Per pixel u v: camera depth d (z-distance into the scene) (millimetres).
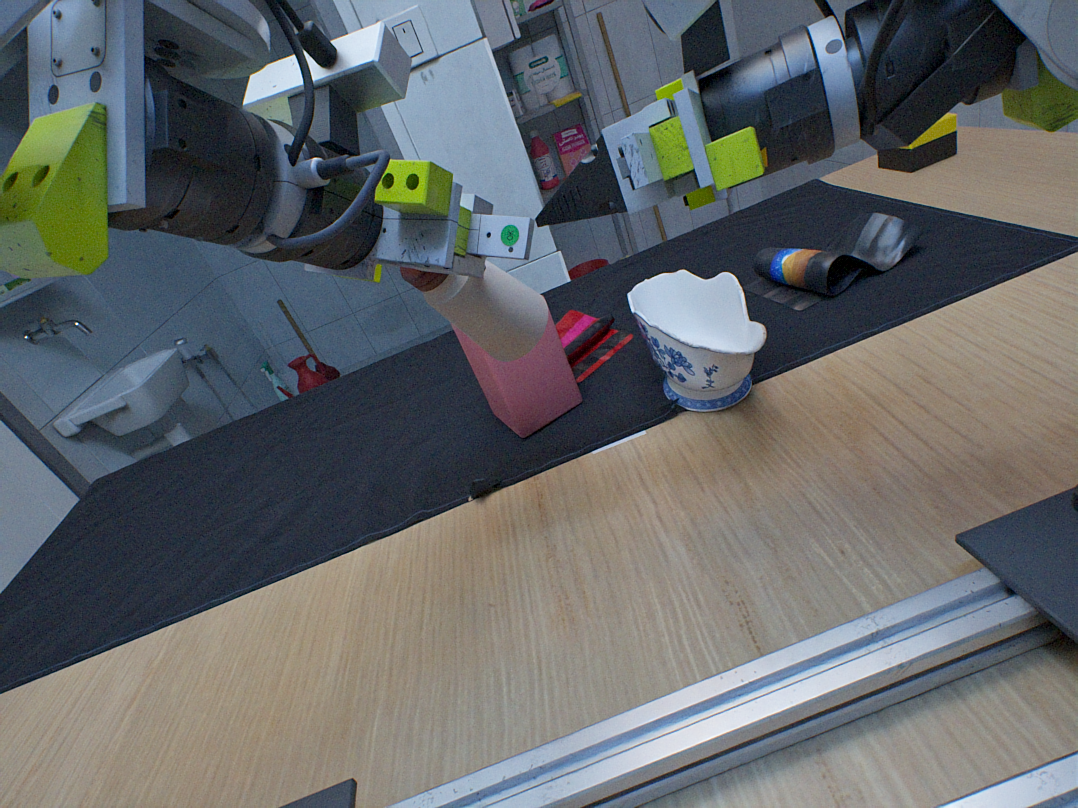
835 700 272
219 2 204
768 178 2829
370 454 675
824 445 440
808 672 285
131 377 1810
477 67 1040
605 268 900
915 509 368
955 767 255
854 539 365
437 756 344
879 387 472
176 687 472
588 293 852
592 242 2948
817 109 256
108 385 1718
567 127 2680
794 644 293
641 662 348
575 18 2485
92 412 1544
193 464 844
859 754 272
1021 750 252
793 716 272
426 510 544
